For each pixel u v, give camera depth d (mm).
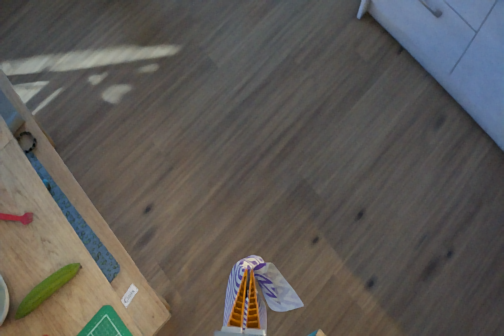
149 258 1868
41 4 2249
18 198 1157
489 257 1876
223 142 2027
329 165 1996
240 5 2248
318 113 2073
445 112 2078
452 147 2026
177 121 2056
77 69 2135
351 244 1891
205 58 2156
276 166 1993
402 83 2122
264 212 1930
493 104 1828
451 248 1888
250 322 567
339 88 2112
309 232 1905
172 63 2147
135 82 2115
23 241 1124
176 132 2040
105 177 1973
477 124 2061
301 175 1982
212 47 2175
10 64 2144
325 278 1848
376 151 2018
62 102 2082
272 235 1900
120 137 2031
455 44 1817
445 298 1825
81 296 1085
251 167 1991
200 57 2158
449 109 2083
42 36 2191
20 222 1138
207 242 1890
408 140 2035
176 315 1801
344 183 1971
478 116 2032
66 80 2117
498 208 1941
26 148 1525
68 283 1094
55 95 2093
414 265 1866
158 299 1378
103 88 2105
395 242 1895
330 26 2214
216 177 1976
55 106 2076
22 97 2090
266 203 1942
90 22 2214
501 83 1729
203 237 1896
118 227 1907
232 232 1903
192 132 2040
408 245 1891
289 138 2034
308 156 2009
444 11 1764
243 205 1939
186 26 2210
